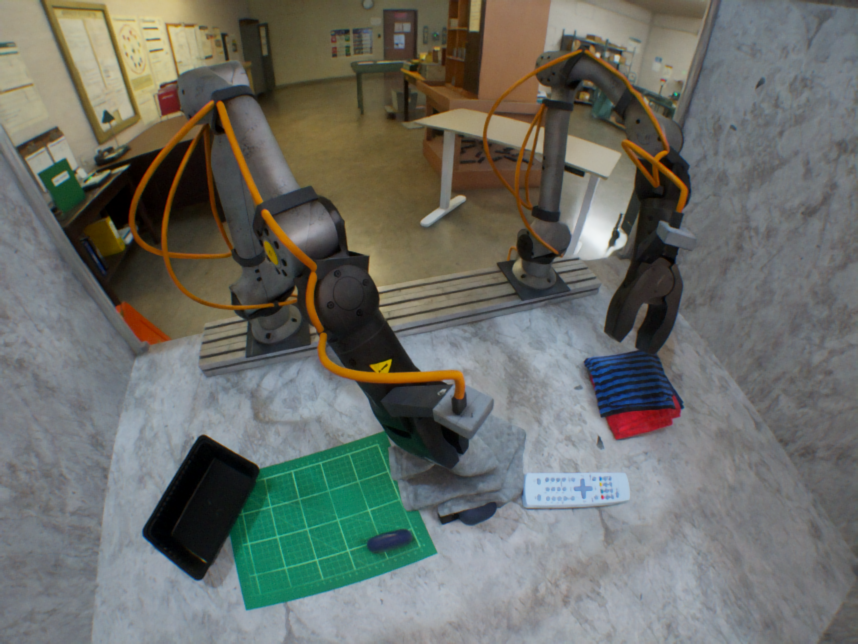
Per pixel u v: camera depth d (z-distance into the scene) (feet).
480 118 6.570
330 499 1.521
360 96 15.111
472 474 1.419
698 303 2.302
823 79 0.921
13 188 0.942
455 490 1.446
